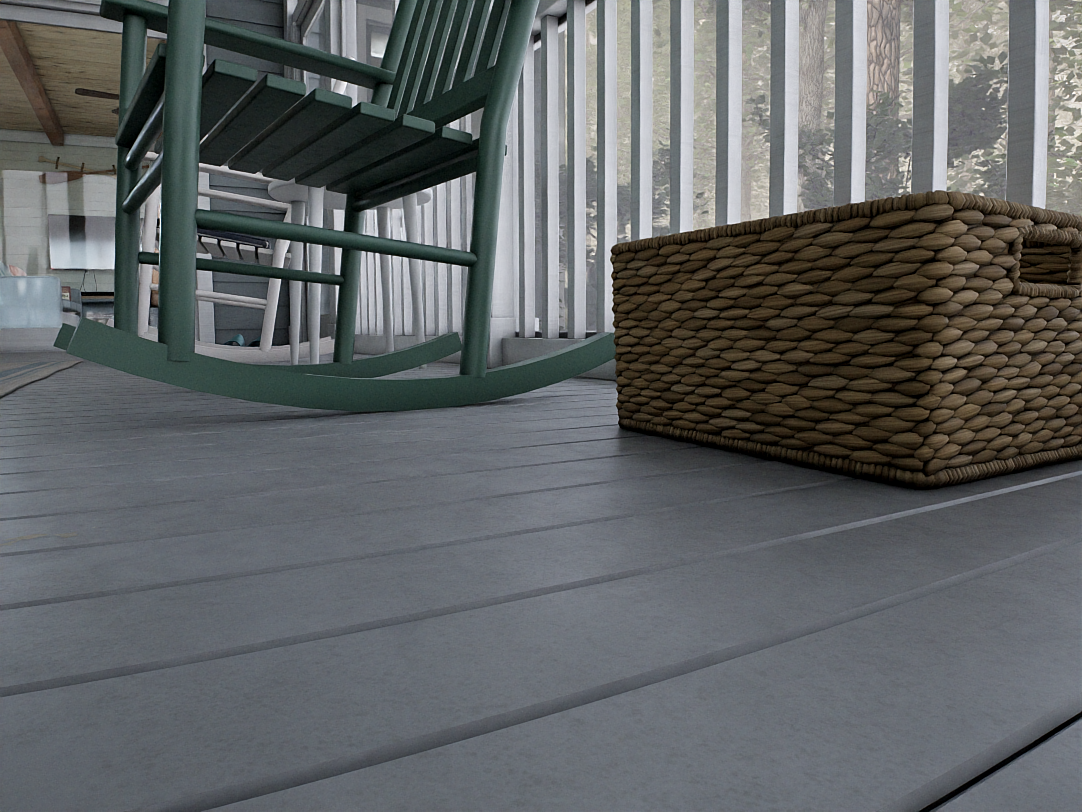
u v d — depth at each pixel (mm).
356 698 211
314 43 4093
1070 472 529
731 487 494
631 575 324
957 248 454
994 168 3020
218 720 198
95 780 168
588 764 179
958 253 453
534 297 1858
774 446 588
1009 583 299
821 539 369
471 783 171
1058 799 157
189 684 218
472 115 1996
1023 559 336
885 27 4691
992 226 473
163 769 174
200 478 528
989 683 214
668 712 203
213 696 211
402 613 277
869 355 501
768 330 582
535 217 1844
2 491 480
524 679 224
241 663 233
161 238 779
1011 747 183
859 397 510
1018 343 506
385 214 2142
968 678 218
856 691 212
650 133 1394
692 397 673
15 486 496
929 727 191
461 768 177
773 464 575
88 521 406
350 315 1432
